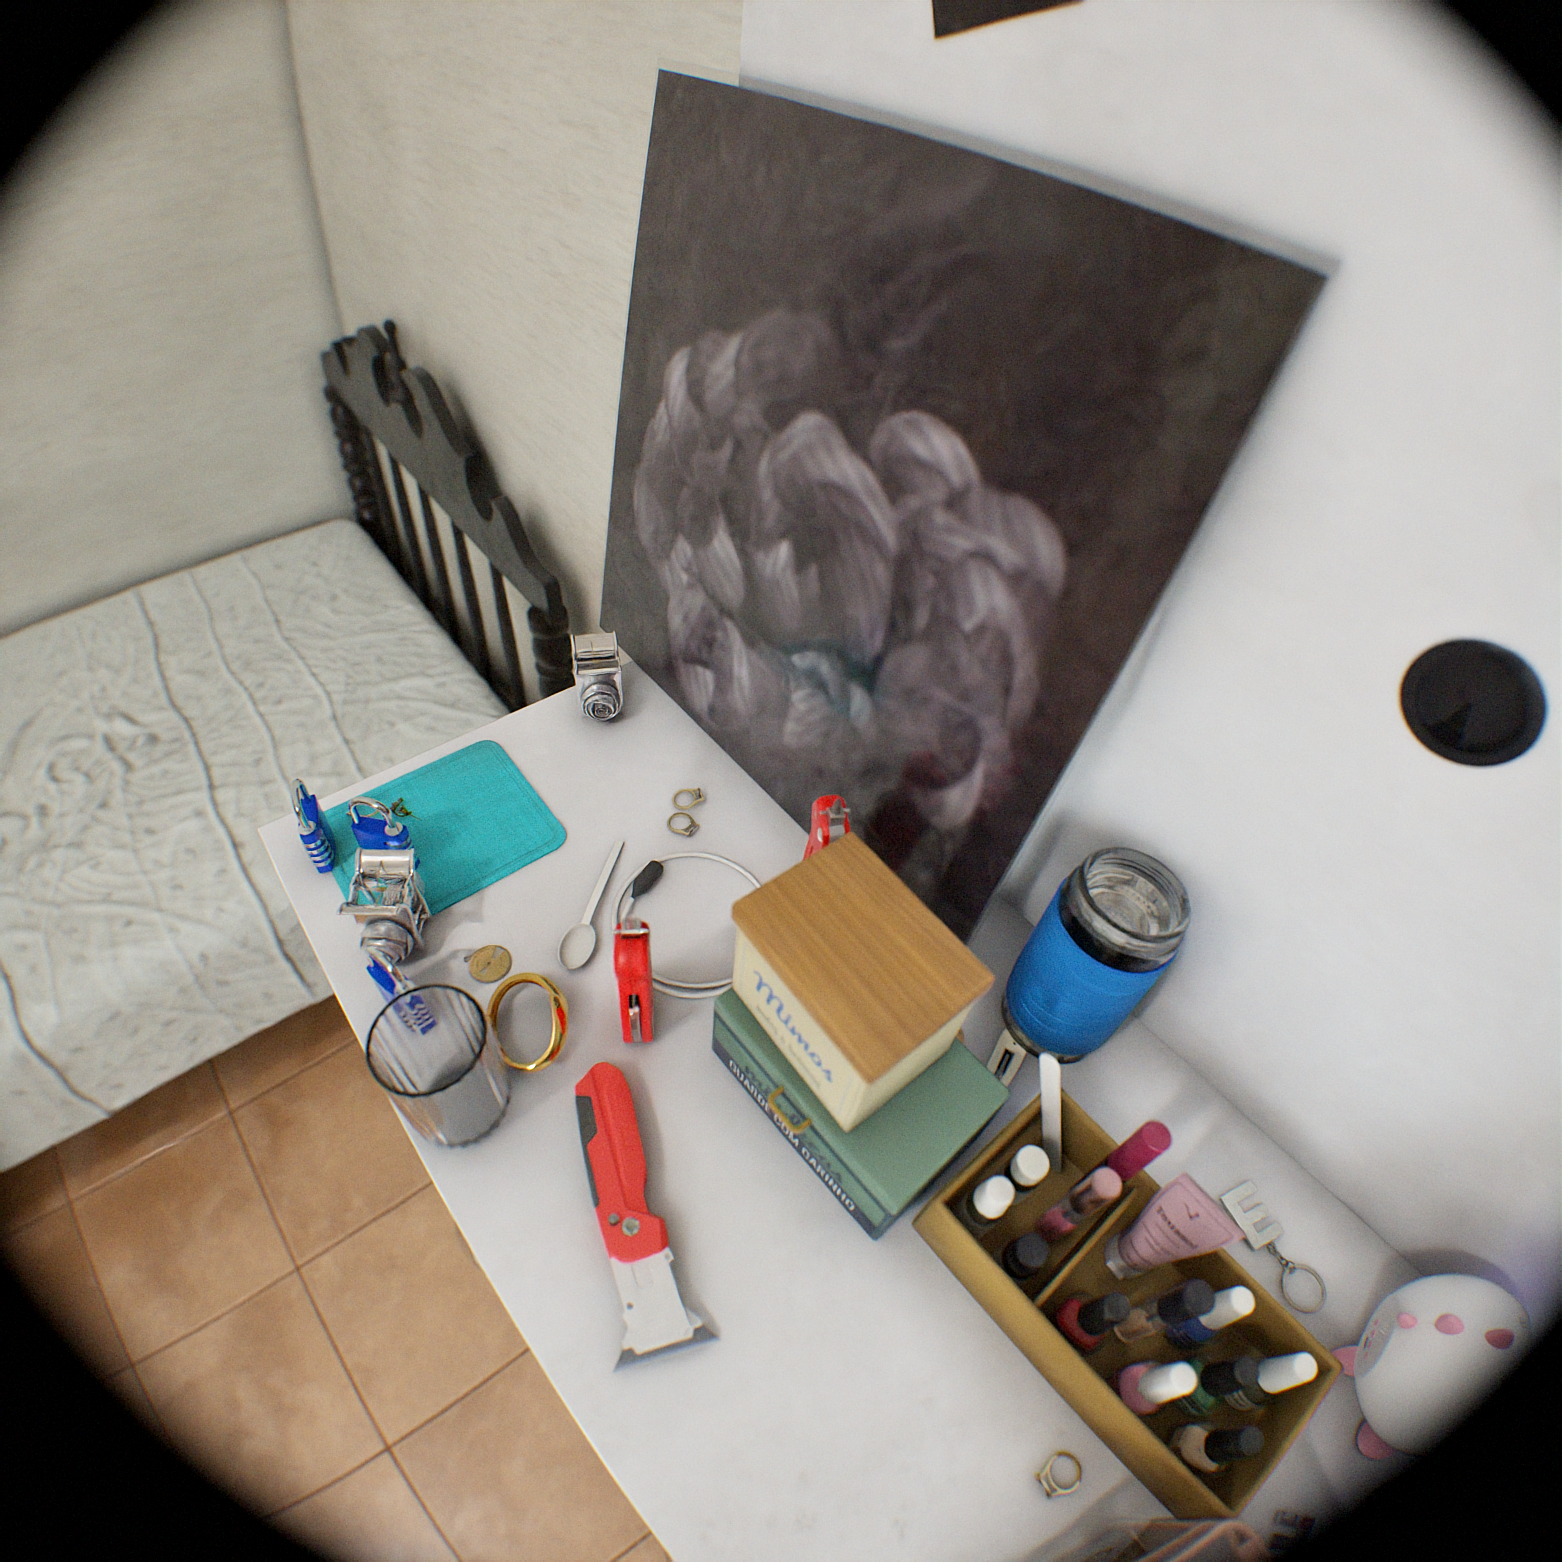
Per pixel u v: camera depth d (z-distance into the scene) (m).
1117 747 0.513
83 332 1.324
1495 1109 0.401
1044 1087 0.482
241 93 1.268
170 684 1.424
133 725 1.344
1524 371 0.279
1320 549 0.371
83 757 1.288
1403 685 0.363
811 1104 0.465
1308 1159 0.521
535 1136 0.503
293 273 1.520
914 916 0.450
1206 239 0.342
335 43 1.113
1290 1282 0.474
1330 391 0.339
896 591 0.537
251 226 1.419
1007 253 0.413
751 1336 0.438
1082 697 0.460
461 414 1.298
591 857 0.654
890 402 0.496
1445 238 0.280
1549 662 0.312
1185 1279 0.469
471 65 0.849
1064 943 0.499
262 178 1.381
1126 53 0.337
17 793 1.217
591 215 0.797
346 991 0.554
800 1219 0.485
